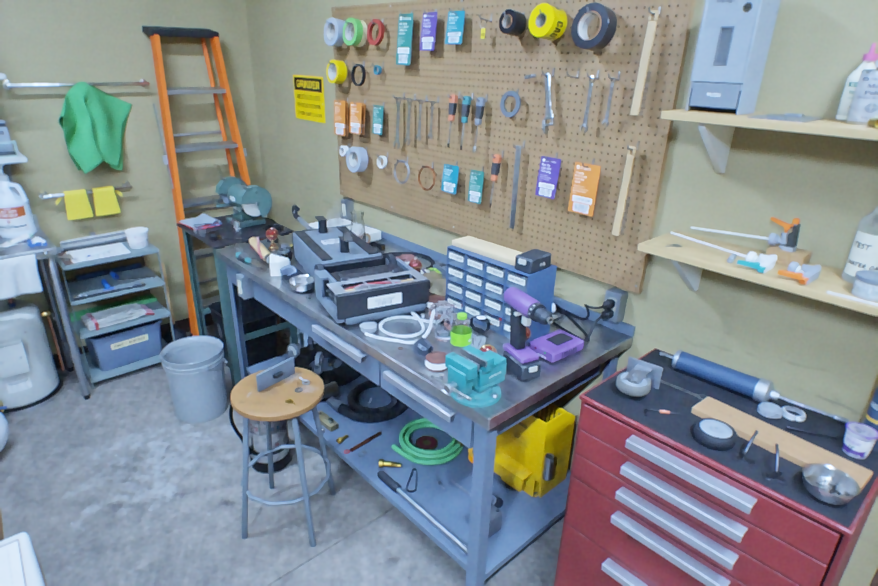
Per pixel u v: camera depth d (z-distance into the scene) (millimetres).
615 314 1964
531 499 2177
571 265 2080
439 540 1984
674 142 1708
